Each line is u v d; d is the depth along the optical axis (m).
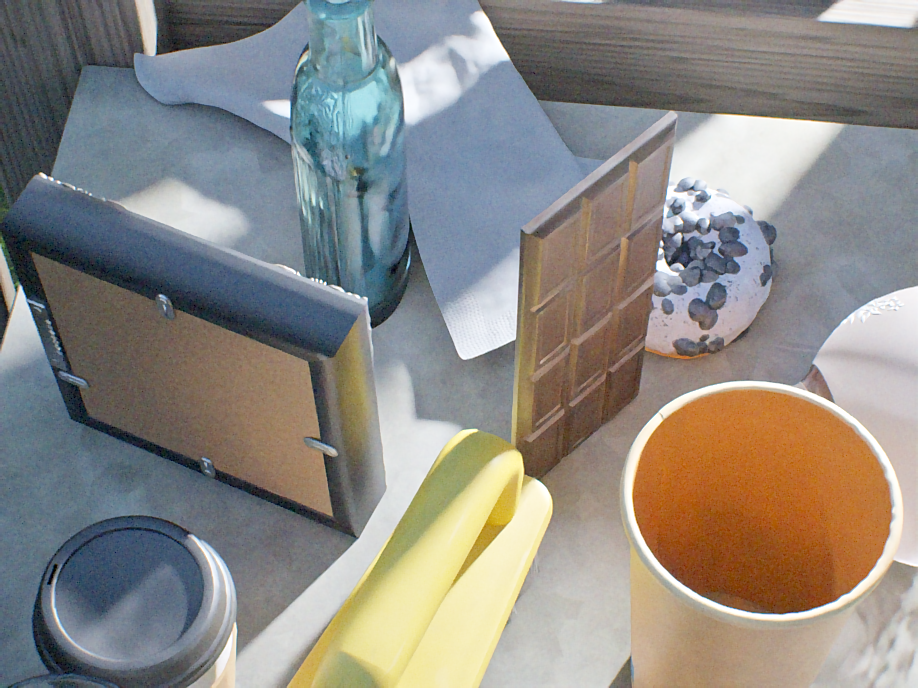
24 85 0.908
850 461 0.628
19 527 0.747
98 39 0.877
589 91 0.946
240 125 0.869
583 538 0.747
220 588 0.616
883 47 0.902
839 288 0.818
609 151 0.862
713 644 0.605
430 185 0.825
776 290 0.817
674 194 0.808
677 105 0.949
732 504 0.678
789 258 0.827
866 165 0.858
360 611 0.636
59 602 0.610
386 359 0.795
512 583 0.696
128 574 0.617
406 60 0.889
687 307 0.774
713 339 0.781
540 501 0.715
